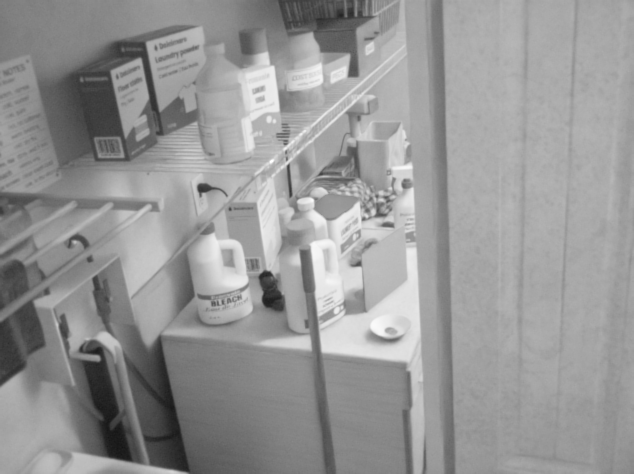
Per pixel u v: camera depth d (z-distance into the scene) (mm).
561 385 1159
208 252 1778
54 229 1647
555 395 1172
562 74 958
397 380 1656
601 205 1016
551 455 1223
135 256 1953
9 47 1491
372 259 1807
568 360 1136
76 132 1700
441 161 1151
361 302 1884
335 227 2073
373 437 1753
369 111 2706
